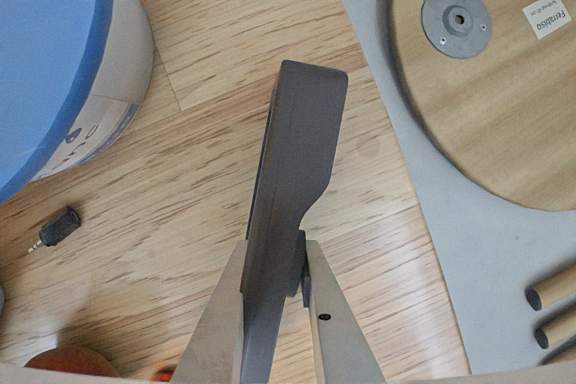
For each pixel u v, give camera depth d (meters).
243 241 0.192
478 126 0.368
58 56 0.111
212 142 0.226
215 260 0.233
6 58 0.110
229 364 0.113
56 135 0.115
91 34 0.110
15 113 0.112
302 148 0.145
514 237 0.408
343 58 0.225
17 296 0.230
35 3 0.109
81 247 0.229
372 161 0.231
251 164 0.229
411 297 0.241
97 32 0.112
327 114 0.144
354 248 0.236
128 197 0.227
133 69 0.180
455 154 0.370
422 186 0.398
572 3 0.359
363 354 0.117
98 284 0.232
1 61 0.110
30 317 0.232
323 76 0.143
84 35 0.109
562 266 0.415
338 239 0.235
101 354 0.236
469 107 0.366
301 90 0.143
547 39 0.362
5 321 0.231
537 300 0.394
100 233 0.229
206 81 0.223
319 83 0.143
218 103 0.224
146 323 0.235
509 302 0.416
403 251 0.238
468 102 0.365
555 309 0.420
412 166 0.395
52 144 0.117
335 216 0.234
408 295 0.241
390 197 0.234
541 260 0.413
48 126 0.112
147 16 0.214
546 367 0.072
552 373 0.070
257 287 0.149
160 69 0.221
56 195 0.225
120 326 0.235
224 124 0.226
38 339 0.233
